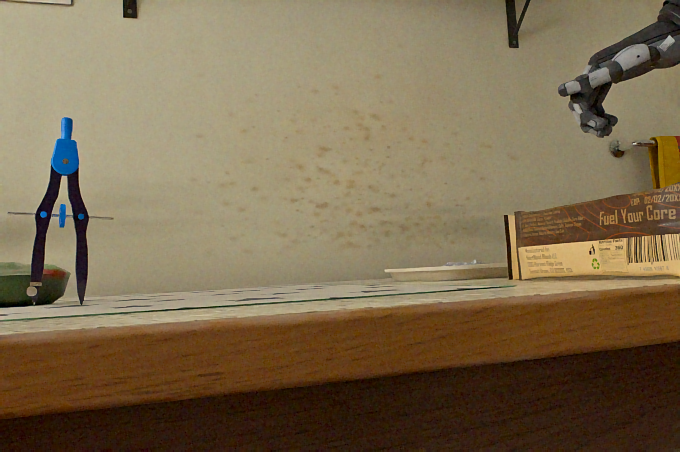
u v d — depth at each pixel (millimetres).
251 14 1066
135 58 997
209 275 1004
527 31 1252
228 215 1023
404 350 262
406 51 1158
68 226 942
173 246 990
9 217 917
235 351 240
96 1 985
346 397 315
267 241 1040
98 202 959
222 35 1047
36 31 952
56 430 270
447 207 1156
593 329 295
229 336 239
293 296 425
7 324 278
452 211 1159
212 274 1006
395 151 1132
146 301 483
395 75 1146
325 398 311
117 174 972
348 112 1108
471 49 1204
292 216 1058
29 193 929
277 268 1042
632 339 302
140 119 991
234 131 1039
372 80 1129
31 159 934
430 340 267
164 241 986
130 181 977
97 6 985
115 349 226
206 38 1037
